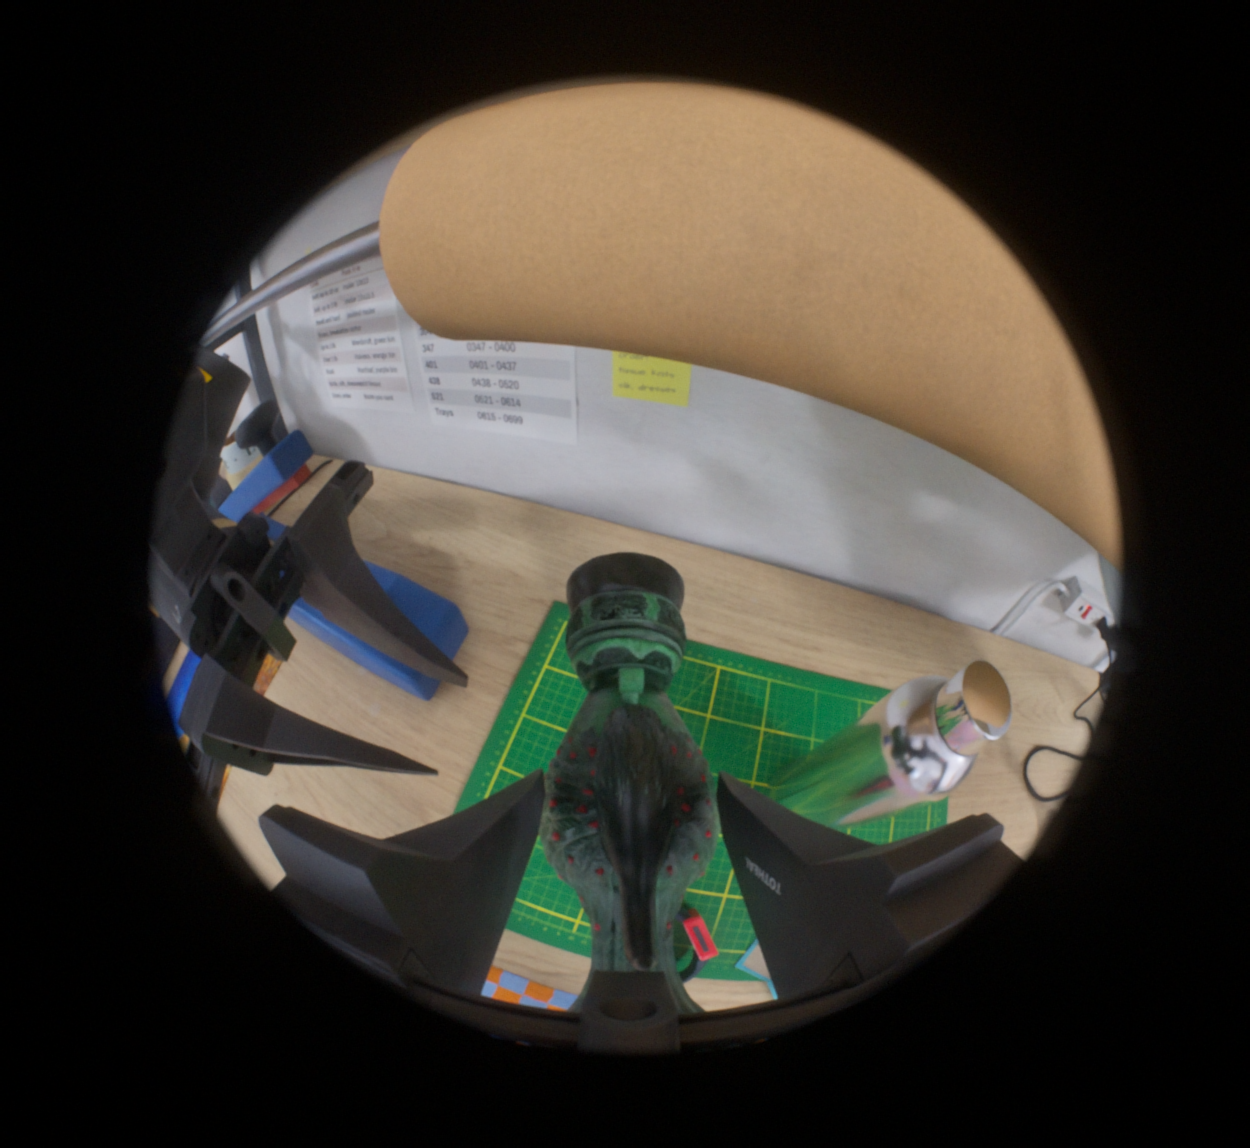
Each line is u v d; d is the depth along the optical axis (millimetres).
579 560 433
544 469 474
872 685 350
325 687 300
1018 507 289
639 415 386
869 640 386
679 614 164
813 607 412
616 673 145
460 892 52
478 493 497
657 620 151
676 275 82
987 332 57
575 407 398
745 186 57
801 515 412
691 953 187
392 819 235
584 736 120
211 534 76
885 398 97
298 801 216
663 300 91
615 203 68
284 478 171
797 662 366
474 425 450
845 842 58
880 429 311
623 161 59
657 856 81
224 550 77
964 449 101
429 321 118
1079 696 308
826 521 407
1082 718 275
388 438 509
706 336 102
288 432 523
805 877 53
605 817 87
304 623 303
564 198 68
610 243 78
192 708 51
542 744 298
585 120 52
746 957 180
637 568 163
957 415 85
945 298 57
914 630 397
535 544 444
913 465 321
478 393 414
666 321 99
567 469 464
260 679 282
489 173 63
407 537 438
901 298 64
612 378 363
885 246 56
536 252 83
